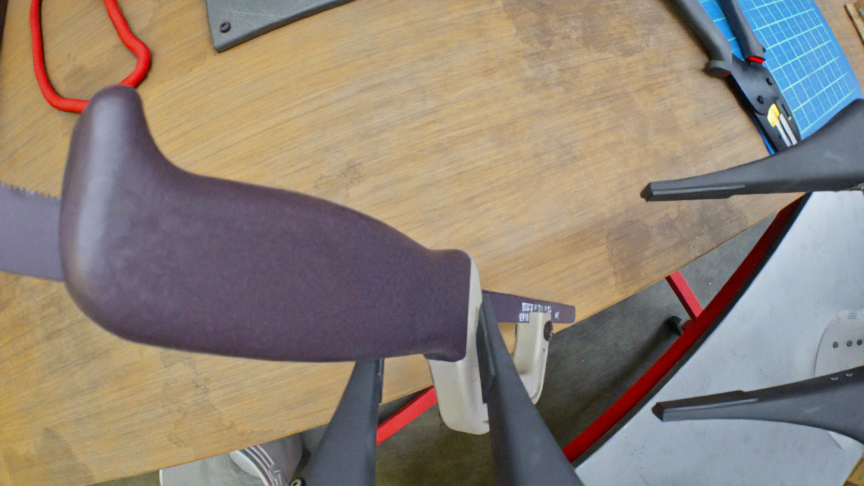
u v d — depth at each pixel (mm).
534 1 330
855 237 400
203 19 308
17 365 266
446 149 312
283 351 71
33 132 287
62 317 276
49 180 285
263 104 305
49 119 289
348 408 101
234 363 287
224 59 306
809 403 101
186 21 307
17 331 269
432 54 318
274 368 289
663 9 341
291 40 312
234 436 281
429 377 296
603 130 323
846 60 365
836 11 379
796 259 386
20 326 270
